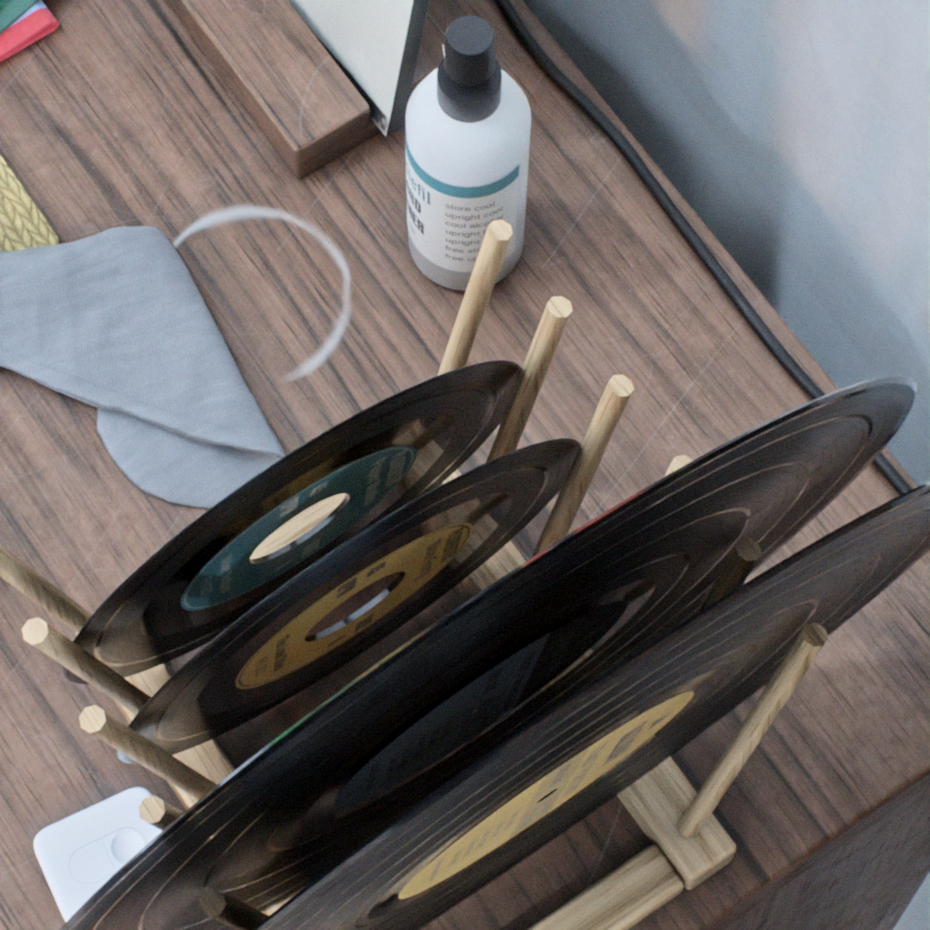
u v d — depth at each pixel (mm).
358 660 914
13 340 952
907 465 1089
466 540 847
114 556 930
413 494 900
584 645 766
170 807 743
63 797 894
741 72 1025
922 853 1096
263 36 992
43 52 1015
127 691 831
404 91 970
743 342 966
